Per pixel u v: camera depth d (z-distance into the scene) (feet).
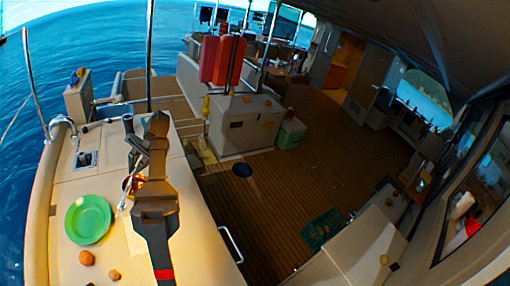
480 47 1.257
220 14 16.388
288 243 5.785
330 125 12.848
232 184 7.127
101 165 2.606
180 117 13.849
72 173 2.288
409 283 1.463
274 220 6.351
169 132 3.619
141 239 1.992
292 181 7.946
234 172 7.584
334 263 2.412
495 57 1.005
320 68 17.705
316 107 14.644
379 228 3.021
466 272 0.650
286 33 14.529
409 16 2.684
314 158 9.502
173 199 1.340
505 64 0.829
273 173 8.052
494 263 0.393
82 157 2.444
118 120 3.520
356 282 2.189
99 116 5.253
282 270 5.057
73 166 2.384
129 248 1.862
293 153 9.402
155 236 1.024
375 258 2.522
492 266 0.402
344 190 8.221
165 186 1.315
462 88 5.572
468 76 3.162
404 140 15.424
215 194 6.613
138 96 14.899
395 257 2.566
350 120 14.641
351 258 2.488
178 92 16.736
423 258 1.758
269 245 5.613
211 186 6.829
